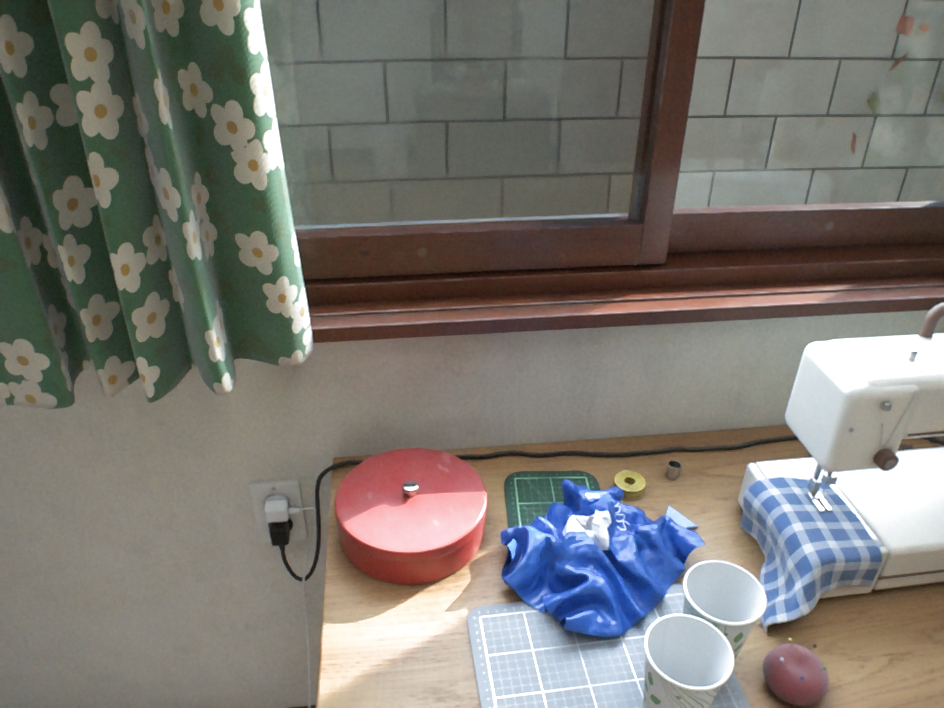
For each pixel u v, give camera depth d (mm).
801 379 791
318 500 1029
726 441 1075
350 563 869
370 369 975
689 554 884
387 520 851
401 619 800
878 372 717
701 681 686
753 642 774
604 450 1056
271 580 1166
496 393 1020
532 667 747
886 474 898
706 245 1023
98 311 784
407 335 919
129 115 699
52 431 967
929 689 722
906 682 730
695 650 682
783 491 868
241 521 1092
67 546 1079
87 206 749
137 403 960
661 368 1031
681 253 1030
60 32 605
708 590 745
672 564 842
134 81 690
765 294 985
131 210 719
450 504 875
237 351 892
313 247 918
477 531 857
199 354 814
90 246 762
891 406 706
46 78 673
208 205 789
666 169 917
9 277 719
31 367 773
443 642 775
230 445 1014
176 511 1067
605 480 1000
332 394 989
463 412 1031
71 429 969
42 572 1101
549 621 796
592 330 983
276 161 753
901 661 751
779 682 703
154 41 653
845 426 725
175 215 714
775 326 1016
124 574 1123
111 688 1267
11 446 972
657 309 947
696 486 990
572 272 972
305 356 890
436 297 962
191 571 1135
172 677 1269
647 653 637
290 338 858
